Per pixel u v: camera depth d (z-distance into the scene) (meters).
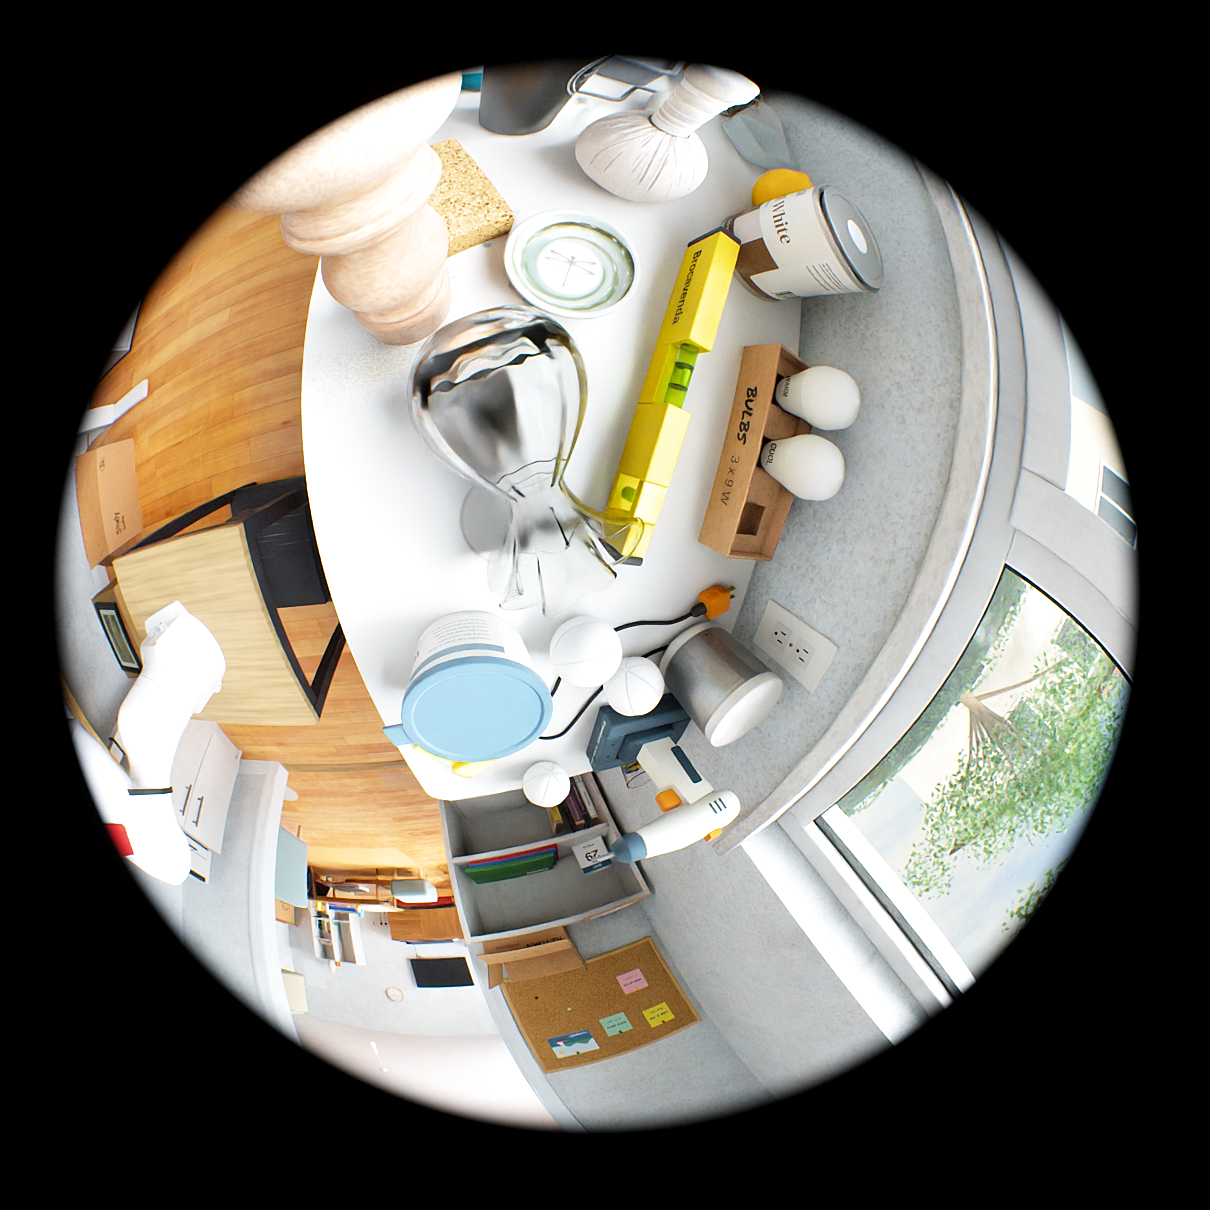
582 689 0.360
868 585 0.248
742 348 0.223
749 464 0.244
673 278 0.172
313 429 0.141
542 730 0.249
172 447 0.298
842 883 0.279
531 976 0.524
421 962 1.933
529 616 0.284
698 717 0.309
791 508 0.328
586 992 0.494
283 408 0.511
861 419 0.218
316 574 0.589
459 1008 1.410
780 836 0.420
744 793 0.423
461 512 0.217
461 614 0.250
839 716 0.249
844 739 0.240
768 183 0.084
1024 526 0.102
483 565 0.244
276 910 1.300
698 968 0.476
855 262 0.089
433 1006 1.303
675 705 0.405
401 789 1.420
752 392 0.226
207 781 0.508
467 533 0.227
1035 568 0.099
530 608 0.281
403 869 2.053
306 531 0.535
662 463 0.208
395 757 1.284
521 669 0.209
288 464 0.597
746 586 0.385
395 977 1.545
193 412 0.308
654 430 0.201
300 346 0.442
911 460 0.180
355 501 0.180
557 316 0.168
